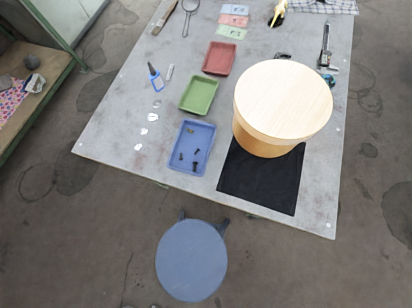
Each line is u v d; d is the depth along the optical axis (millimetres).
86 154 534
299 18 681
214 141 527
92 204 1253
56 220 1229
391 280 1020
